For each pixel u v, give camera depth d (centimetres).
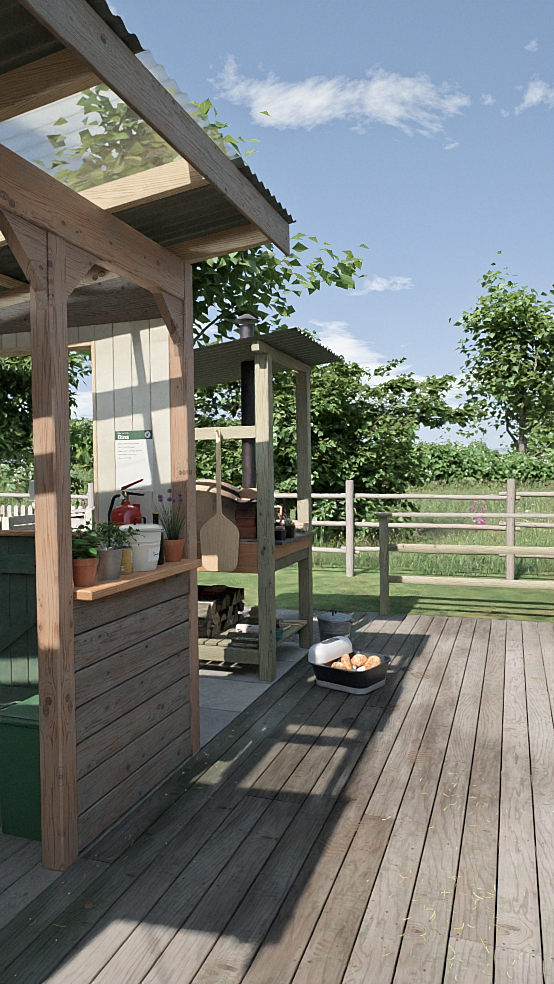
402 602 684.0
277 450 1108.9
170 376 316.4
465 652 493.5
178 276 307.2
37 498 225.9
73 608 233.3
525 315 3693.2
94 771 244.4
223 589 493.1
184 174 240.4
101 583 246.6
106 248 252.7
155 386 319.2
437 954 185.9
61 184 227.6
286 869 226.6
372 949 188.1
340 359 513.7
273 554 432.9
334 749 324.0
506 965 181.5
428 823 256.0
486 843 240.6
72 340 334.4
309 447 511.3
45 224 219.7
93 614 244.1
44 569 225.7
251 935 194.5
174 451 316.7
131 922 200.9
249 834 248.8
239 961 184.3
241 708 381.7
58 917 204.9
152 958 185.9
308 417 509.2
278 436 1034.7
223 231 307.8
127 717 265.4
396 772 298.3
